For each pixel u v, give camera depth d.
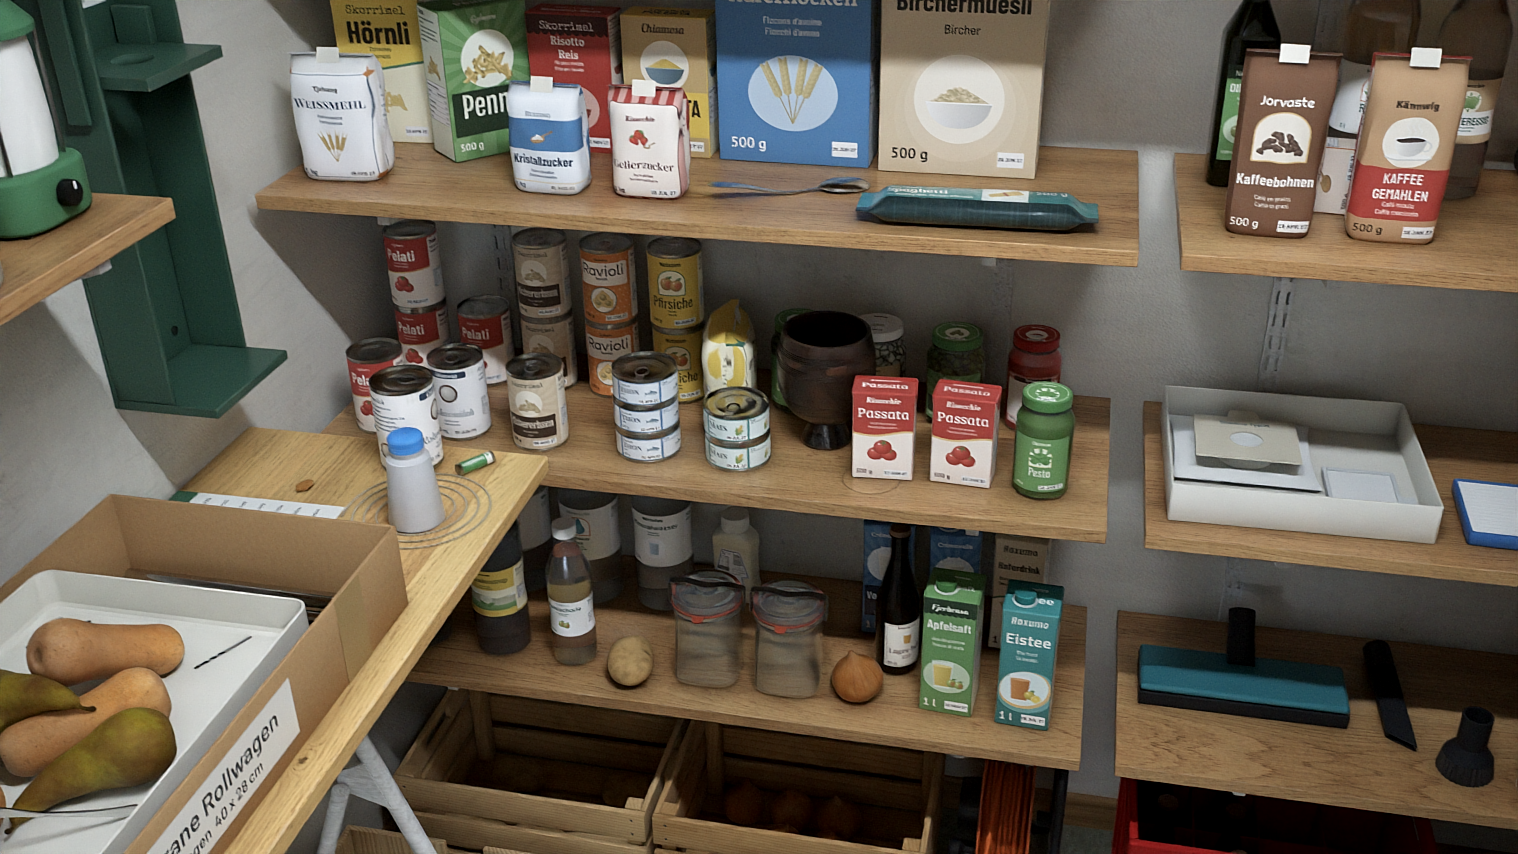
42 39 1.375
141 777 1.157
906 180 1.755
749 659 2.079
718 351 1.876
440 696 2.505
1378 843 2.214
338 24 1.853
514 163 1.728
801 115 1.783
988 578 2.196
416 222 2.040
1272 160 1.532
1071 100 1.843
